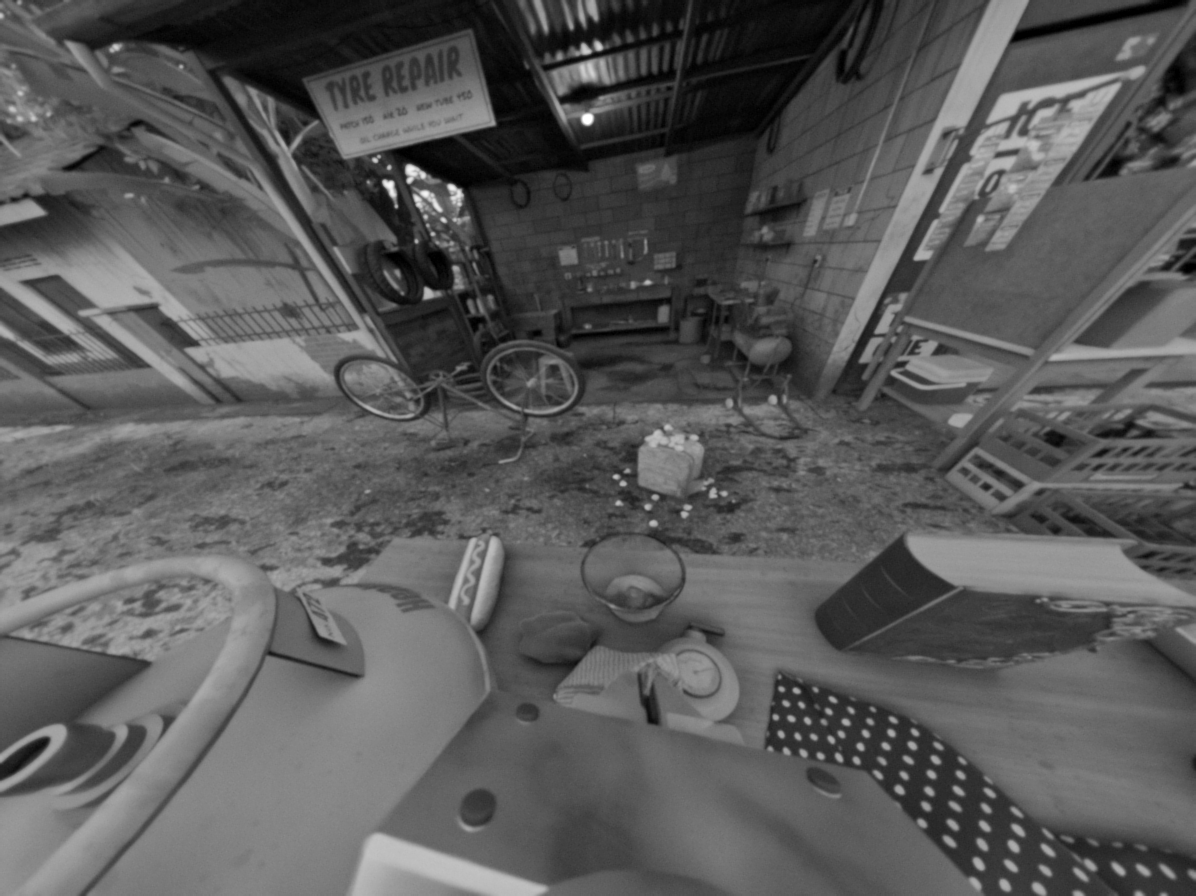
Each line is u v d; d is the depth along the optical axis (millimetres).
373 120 1724
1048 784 231
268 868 125
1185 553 956
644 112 2857
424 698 185
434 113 1673
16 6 2482
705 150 3628
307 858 129
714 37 2054
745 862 52
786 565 406
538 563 452
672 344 4347
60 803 128
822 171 2282
